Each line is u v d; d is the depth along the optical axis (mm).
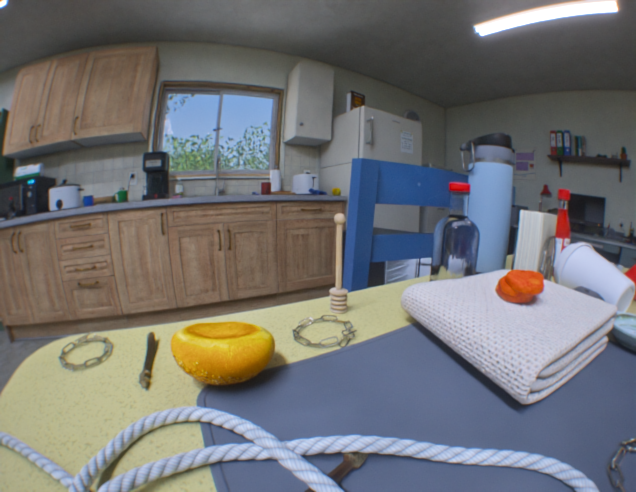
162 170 1484
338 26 1680
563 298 196
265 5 1297
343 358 201
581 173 2130
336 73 2473
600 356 165
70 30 597
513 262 348
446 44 1824
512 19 1149
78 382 106
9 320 644
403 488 88
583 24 901
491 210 378
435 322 208
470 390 157
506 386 132
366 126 1959
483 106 3029
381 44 1966
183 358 127
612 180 1825
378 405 148
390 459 106
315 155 2556
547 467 77
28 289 787
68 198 1055
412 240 508
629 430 77
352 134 2071
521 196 2832
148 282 1404
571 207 2153
